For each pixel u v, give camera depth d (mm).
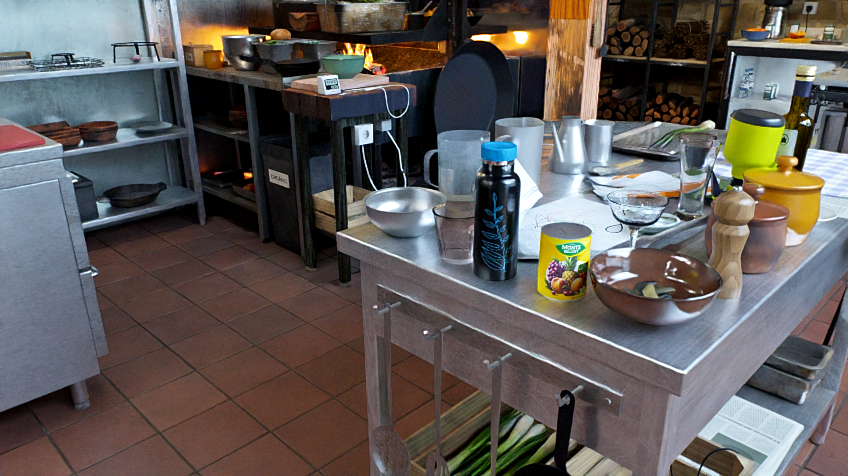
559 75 3866
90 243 3581
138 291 3011
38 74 3048
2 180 1802
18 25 3258
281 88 2999
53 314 1988
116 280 3126
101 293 3000
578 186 1524
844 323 1833
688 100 5551
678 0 5588
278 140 3421
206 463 1920
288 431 2054
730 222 937
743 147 1272
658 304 833
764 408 1773
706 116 5369
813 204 1133
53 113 3467
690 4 5521
